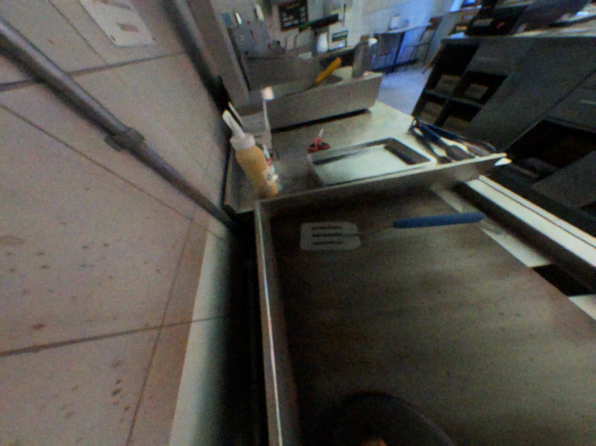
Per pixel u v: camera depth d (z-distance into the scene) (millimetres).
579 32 830
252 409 262
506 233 304
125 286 152
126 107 214
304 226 371
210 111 542
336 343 231
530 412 168
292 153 553
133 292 157
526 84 1014
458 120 1523
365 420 176
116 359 131
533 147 1207
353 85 582
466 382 188
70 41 170
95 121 170
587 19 921
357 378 205
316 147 528
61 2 173
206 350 223
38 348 99
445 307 235
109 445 114
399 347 217
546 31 942
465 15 2718
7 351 90
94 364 118
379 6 3204
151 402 145
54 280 112
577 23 932
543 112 984
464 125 1492
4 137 109
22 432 86
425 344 214
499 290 237
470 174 351
